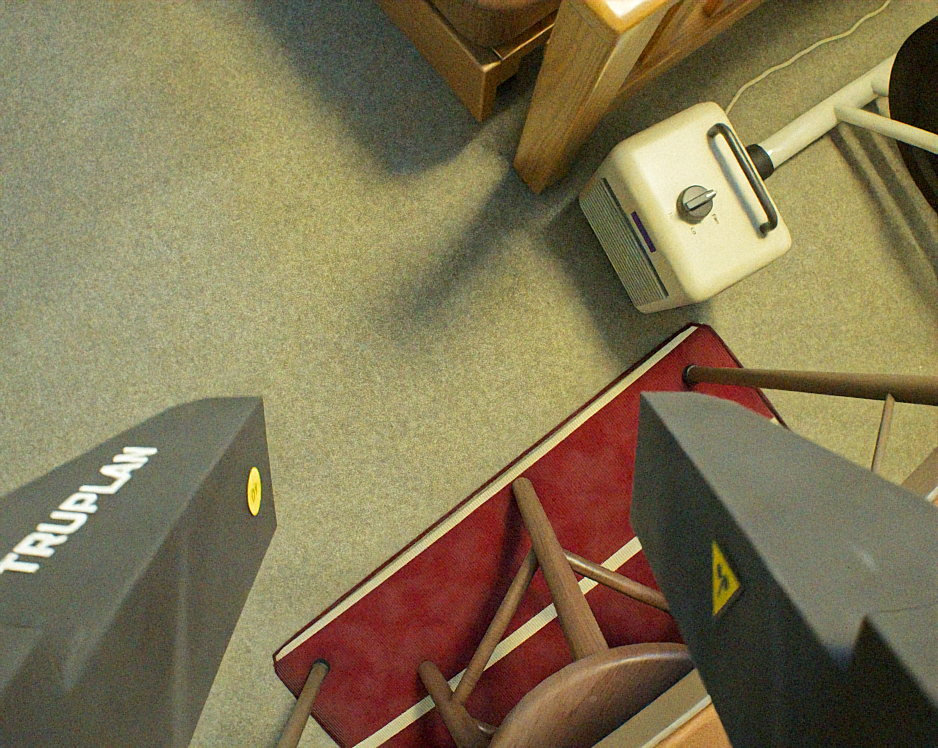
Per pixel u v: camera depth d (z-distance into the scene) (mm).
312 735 994
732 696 75
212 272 981
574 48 547
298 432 989
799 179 1018
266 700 991
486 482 996
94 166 970
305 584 992
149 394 979
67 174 968
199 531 84
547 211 1002
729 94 1012
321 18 983
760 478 88
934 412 1034
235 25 977
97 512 77
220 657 88
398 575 989
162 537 72
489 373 1000
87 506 77
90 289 972
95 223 971
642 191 744
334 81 986
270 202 984
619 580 810
